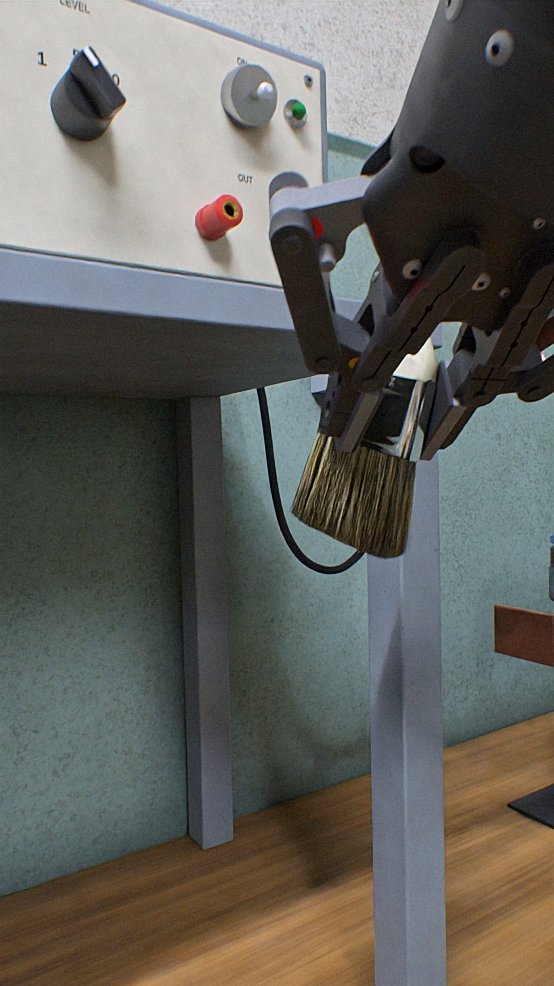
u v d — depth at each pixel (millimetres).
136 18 306
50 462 559
